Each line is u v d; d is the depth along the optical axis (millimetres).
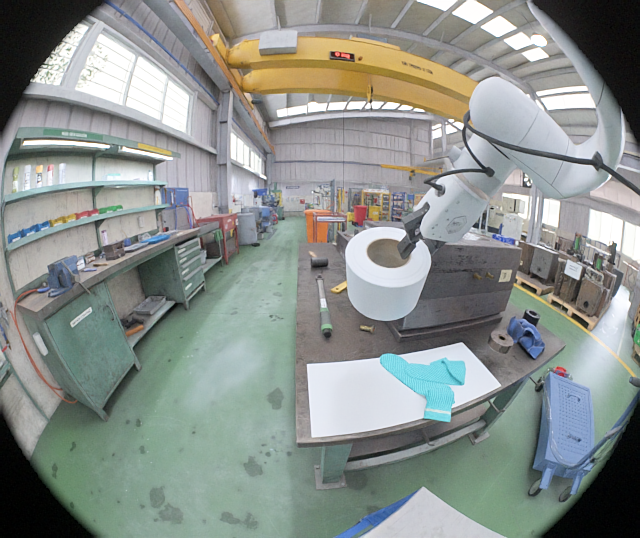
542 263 2338
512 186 10293
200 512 385
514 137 102
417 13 2001
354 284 355
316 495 576
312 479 658
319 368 514
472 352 515
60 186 573
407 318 568
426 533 115
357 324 711
